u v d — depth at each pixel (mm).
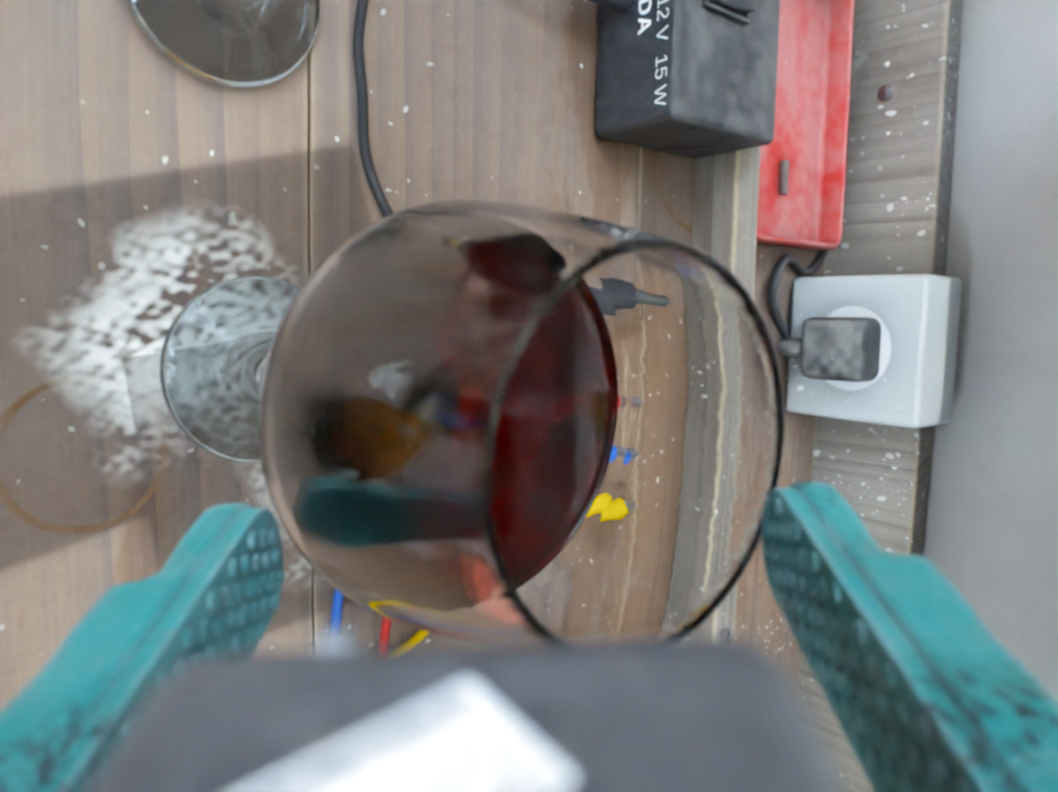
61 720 81
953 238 454
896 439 467
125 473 257
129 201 250
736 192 391
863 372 413
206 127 262
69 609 251
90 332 247
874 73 465
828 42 468
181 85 255
